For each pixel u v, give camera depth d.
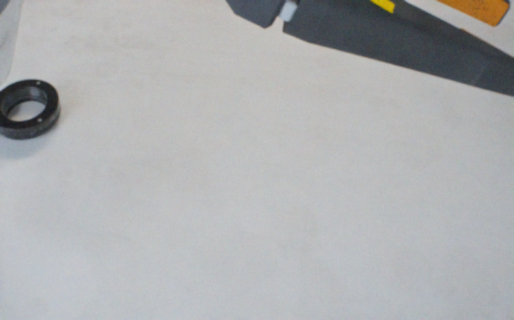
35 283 0.478
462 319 0.472
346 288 0.488
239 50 0.655
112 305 0.471
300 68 0.641
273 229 0.520
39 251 0.497
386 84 0.632
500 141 0.590
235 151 0.570
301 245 0.511
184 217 0.524
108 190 0.538
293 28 0.300
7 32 0.400
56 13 0.687
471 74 0.327
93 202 0.529
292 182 0.551
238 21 0.685
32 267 0.487
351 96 0.619
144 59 0.642
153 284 0.484
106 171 0.550
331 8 0.291
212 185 0.545
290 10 0.292
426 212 0.535
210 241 0.510
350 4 0.293
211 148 0.571
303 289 0.486
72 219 0.518
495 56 0.322
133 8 0.695
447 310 0.477
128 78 0.624
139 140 0.574
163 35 0.666
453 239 0.519
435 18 0.318
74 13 0.688
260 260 0.501
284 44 0.663
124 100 0.605
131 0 0.704
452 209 0.538
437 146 0.583
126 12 0.690
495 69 0.326
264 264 0.499
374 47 0.309
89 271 0.488
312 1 0.290
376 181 0.555
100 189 0.538
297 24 0.298
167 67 0.635
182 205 0.531
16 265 0.487
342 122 0.597
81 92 0.610
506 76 0.331
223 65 0.640
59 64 0.634
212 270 0.494
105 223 0.517
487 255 0.509
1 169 0.547
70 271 0.487
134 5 0.698
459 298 0.484
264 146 0.575
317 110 0.605
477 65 0.323
